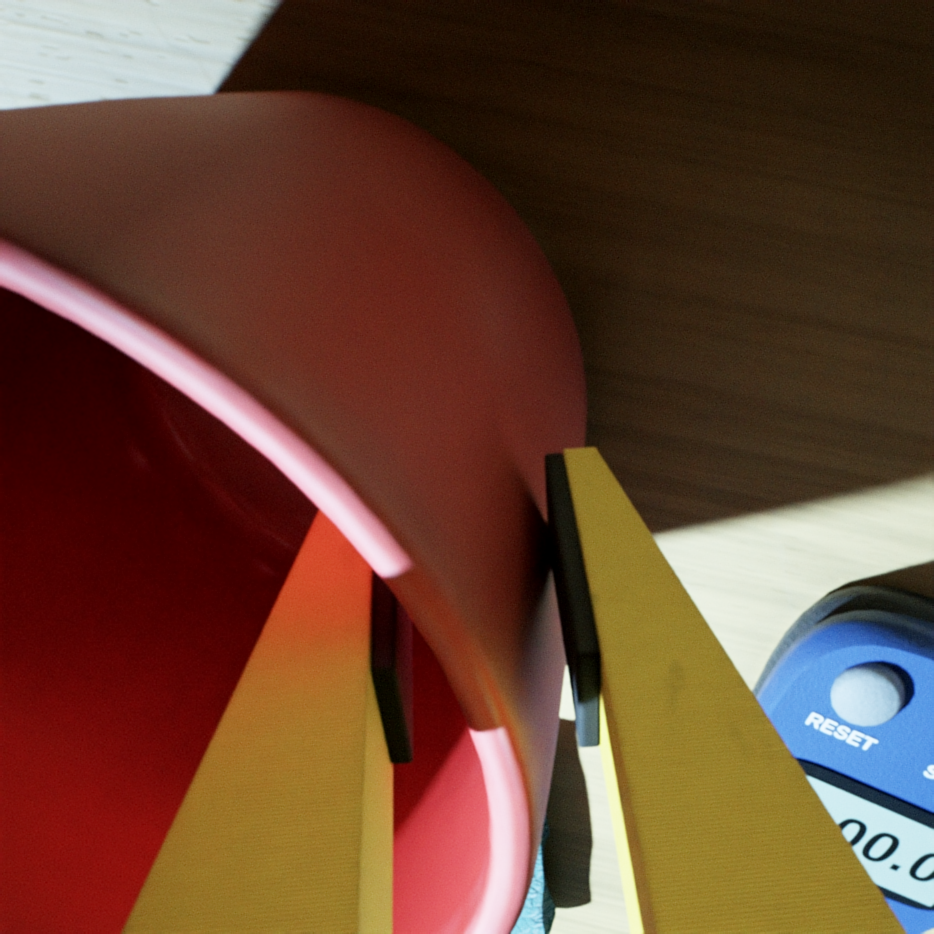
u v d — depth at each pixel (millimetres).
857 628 174
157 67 148
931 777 191
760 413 166
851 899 69
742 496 177
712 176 144
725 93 137
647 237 151
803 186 142
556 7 134
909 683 178
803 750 193
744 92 136
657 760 78
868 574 182
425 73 142
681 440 172
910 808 197
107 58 148
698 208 147
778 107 137
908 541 177
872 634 174
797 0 128
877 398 161
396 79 143
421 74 142
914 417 162
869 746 189
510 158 147
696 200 146
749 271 151
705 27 132
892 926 68
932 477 168
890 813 199
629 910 84
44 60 150
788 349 158
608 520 99
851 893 69
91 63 149
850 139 138
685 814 74
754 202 145
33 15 146
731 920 68
